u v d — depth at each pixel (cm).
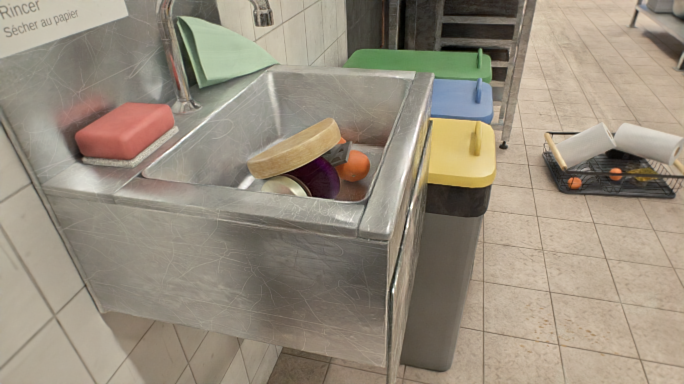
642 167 204.8
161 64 60.9
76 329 53.3
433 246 94.9
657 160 185.6
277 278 43.5
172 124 53.1
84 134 46.3
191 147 54.3
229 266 44.4
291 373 121.7
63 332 51.5
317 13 124.8
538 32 412.6
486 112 106.2
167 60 56.3
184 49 65.6
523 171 206.3
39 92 43.7
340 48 151.9
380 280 40.0
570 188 187.8
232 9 79.8
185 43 64.1
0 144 41.8
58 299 50.2
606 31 407.4
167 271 47.6
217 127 59.6
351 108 72.6
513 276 149.7
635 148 189.5
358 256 39.0
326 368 122.6
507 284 146.7
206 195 42.3
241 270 44.3
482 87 119.4
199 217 41.5
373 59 143.4
